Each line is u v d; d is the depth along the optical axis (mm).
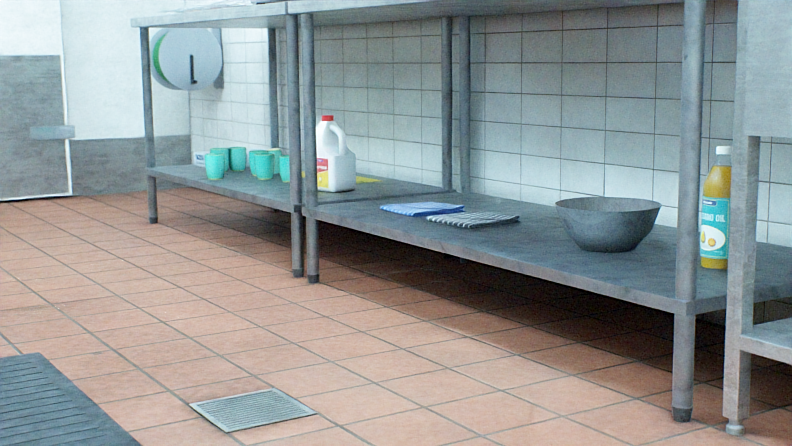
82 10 5657
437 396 2294
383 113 4251
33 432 2089
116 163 5855
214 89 5703
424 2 2705
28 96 5468
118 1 5751
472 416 2165
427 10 3182
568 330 2831
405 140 4130
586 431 2073
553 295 3244
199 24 4281
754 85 1907
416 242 2867
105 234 4466
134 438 2048
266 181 4141
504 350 2646
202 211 5106
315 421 2146
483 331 2830
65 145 5598
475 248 2654
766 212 2710
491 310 3062
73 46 5655
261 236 4373
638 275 2310
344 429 2098
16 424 2133
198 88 5477
